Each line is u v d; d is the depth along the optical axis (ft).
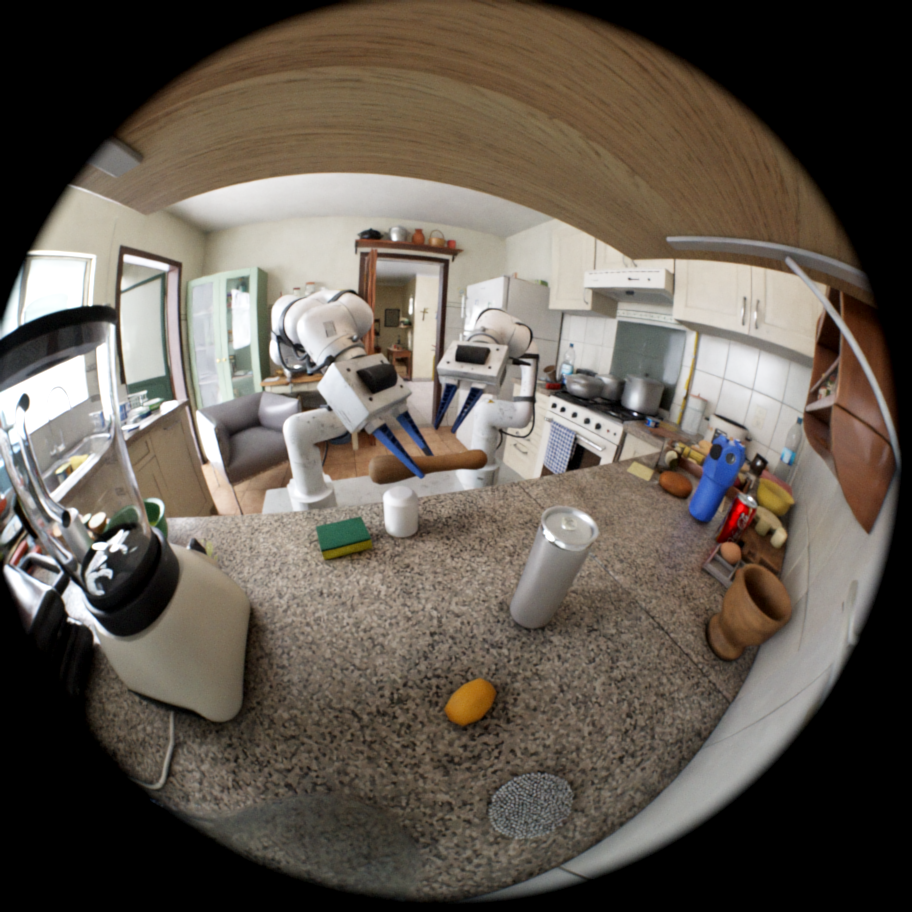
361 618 0.918
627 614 0.902
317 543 1.272
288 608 0.890
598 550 1.310
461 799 0.300
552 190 0.482
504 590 1.095
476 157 0.386
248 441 5.377
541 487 1.925
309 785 0.271
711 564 1.003
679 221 0.380
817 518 0.506
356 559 1.211
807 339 1.001
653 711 0.450
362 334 1.314
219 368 6.507
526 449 6.686
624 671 0.652
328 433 2.013
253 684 0.543
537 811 0.218
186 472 3.964
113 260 1.613
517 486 1.927
